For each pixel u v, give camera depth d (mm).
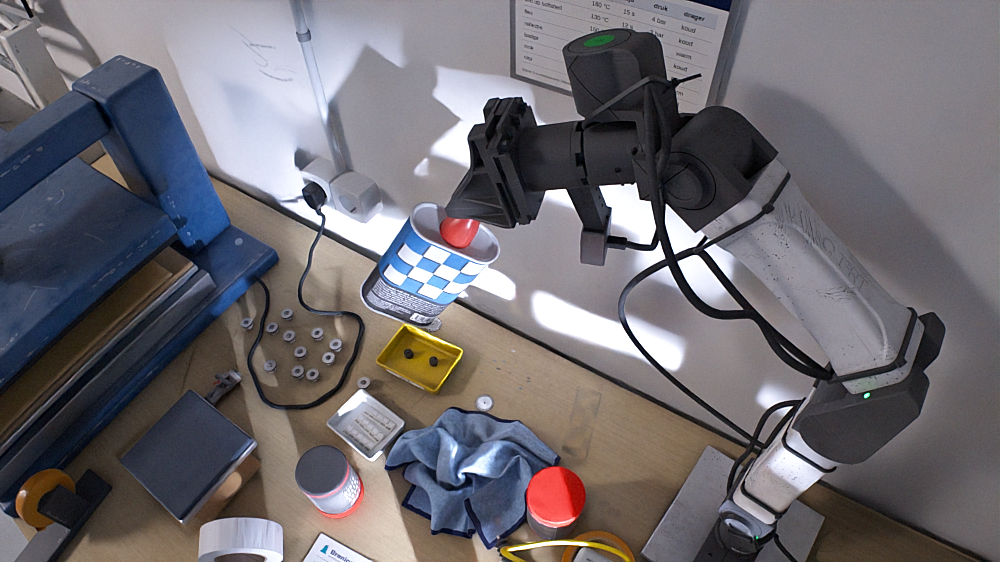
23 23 1129
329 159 974
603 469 828
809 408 451
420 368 942
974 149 407
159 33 1007
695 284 698
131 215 833
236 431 775
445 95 714
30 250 792
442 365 945
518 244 844
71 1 1137
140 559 740
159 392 918
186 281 980
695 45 486
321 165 968
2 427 714
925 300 525
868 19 395
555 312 912
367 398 900
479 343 975
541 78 607
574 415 886
